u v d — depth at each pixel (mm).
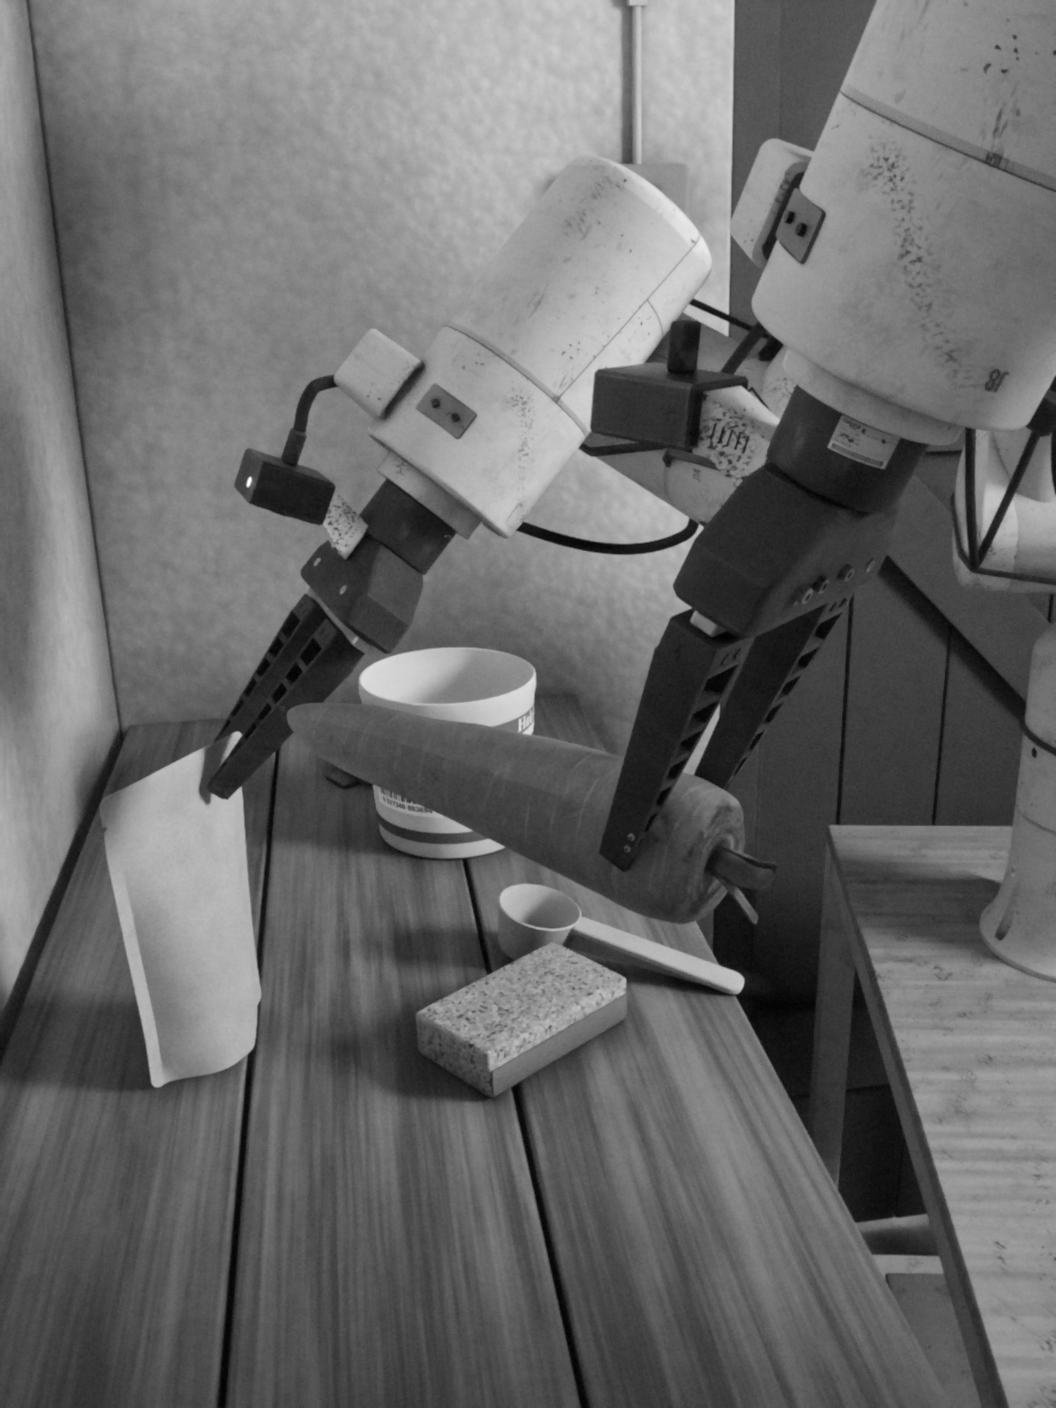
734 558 426
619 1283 585
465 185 1159
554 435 695
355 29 1104
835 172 383
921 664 1466
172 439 1197
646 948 821
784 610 438
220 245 1147
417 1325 565
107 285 1145
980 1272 768
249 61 1100
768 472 437
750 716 533
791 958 1574
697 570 433
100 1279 592
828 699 1465
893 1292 1324
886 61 365
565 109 1148
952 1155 867
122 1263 602
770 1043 1584
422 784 581
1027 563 971
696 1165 658
